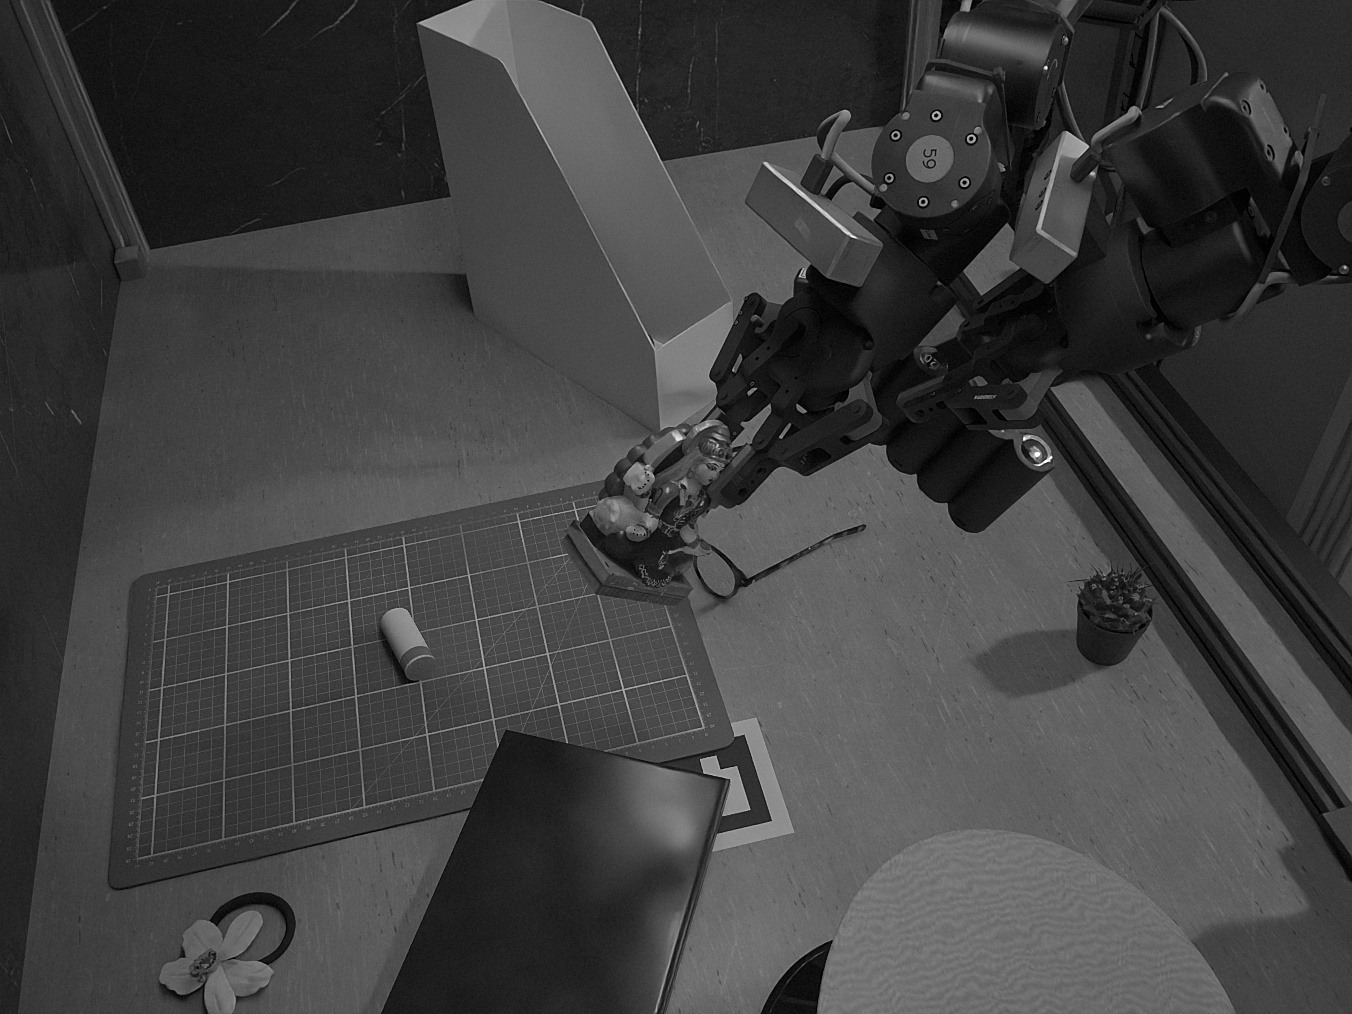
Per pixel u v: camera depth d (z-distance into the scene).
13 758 0.824
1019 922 0.673
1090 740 0.861
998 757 0.855
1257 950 0.745
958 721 0.878
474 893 0.784
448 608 0.971
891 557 0.995
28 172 1.098
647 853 0.800
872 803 0.833
